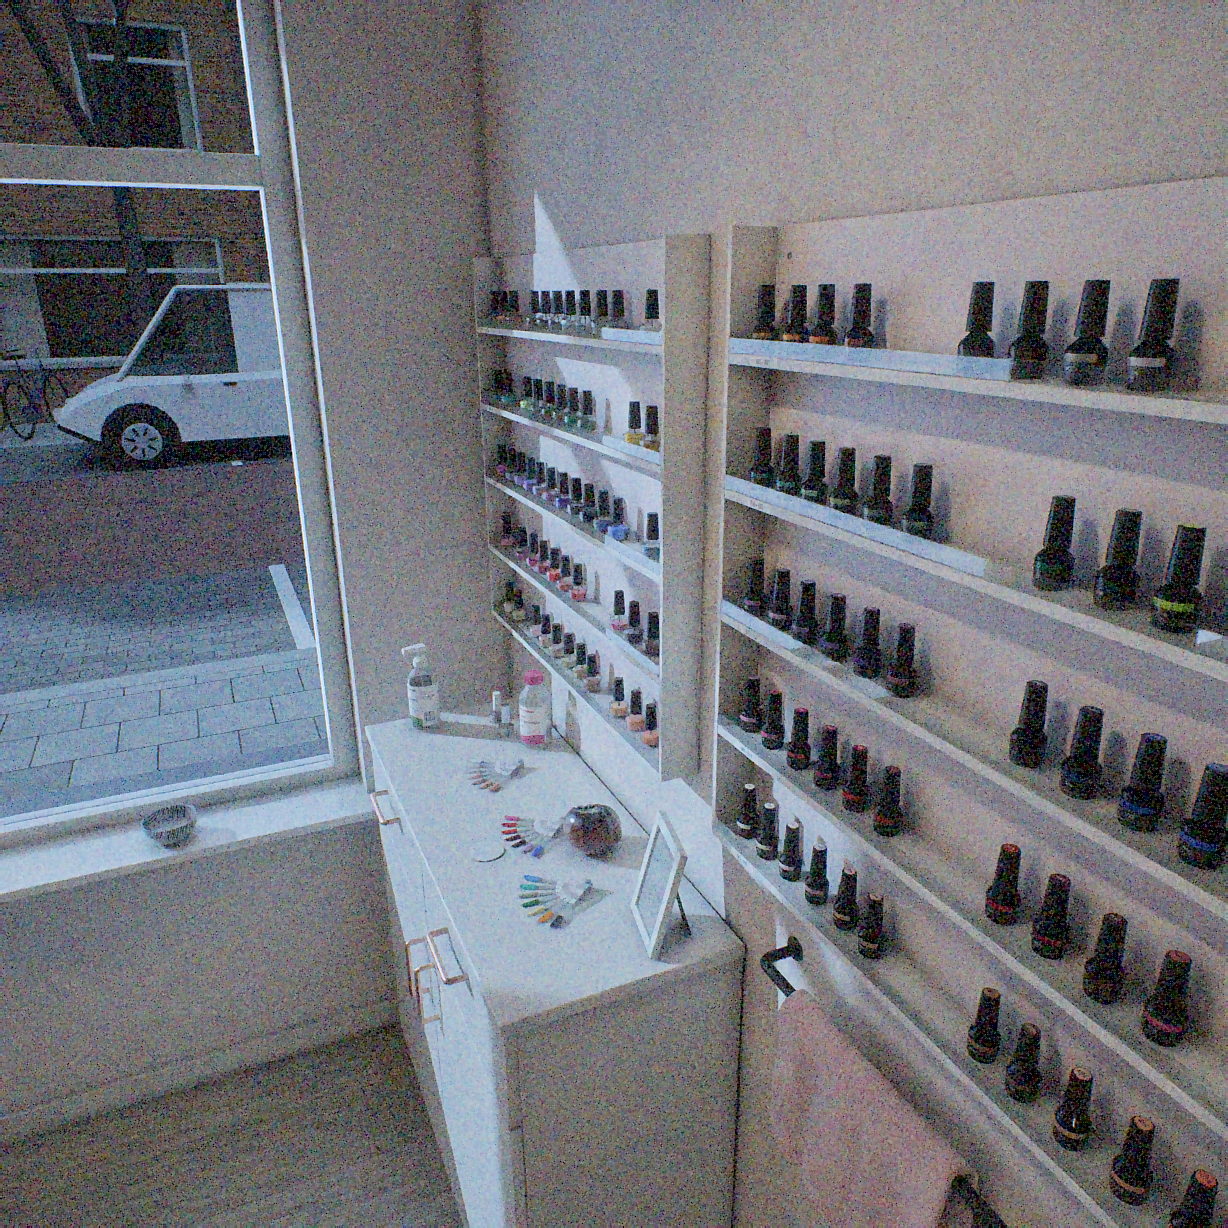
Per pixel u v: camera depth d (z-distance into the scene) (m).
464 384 1.901
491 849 1.478
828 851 1.043
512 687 2.150
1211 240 0.566
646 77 1.176
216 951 2.047
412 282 1.801
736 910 1.281
